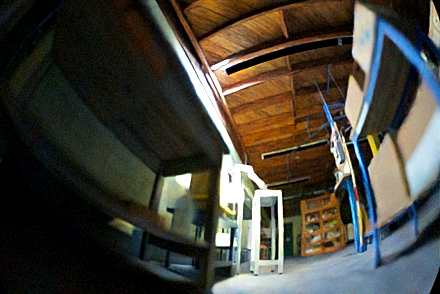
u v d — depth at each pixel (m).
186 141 1.114
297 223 8.571
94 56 0.450
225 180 1.637
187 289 0.577
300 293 0.474
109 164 0.923
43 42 0.305
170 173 1.281
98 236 0.703
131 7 0.430
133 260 0.784
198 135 0.849
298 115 3.567
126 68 0.514
